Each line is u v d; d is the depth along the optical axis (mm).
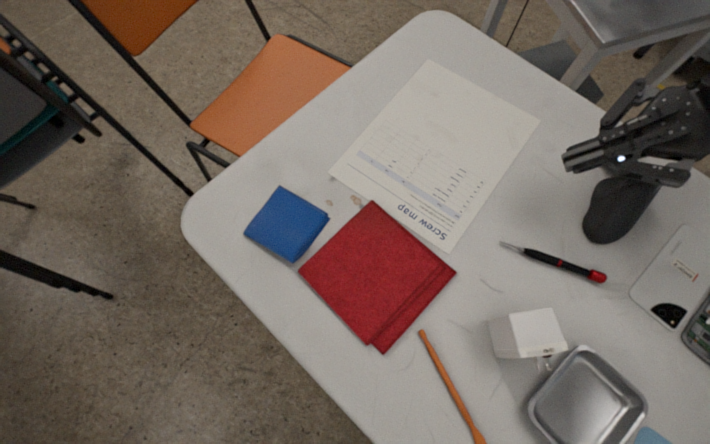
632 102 363
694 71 1505
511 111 530
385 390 398
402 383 400
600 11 722
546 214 473
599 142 370
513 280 442
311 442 1025
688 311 427
